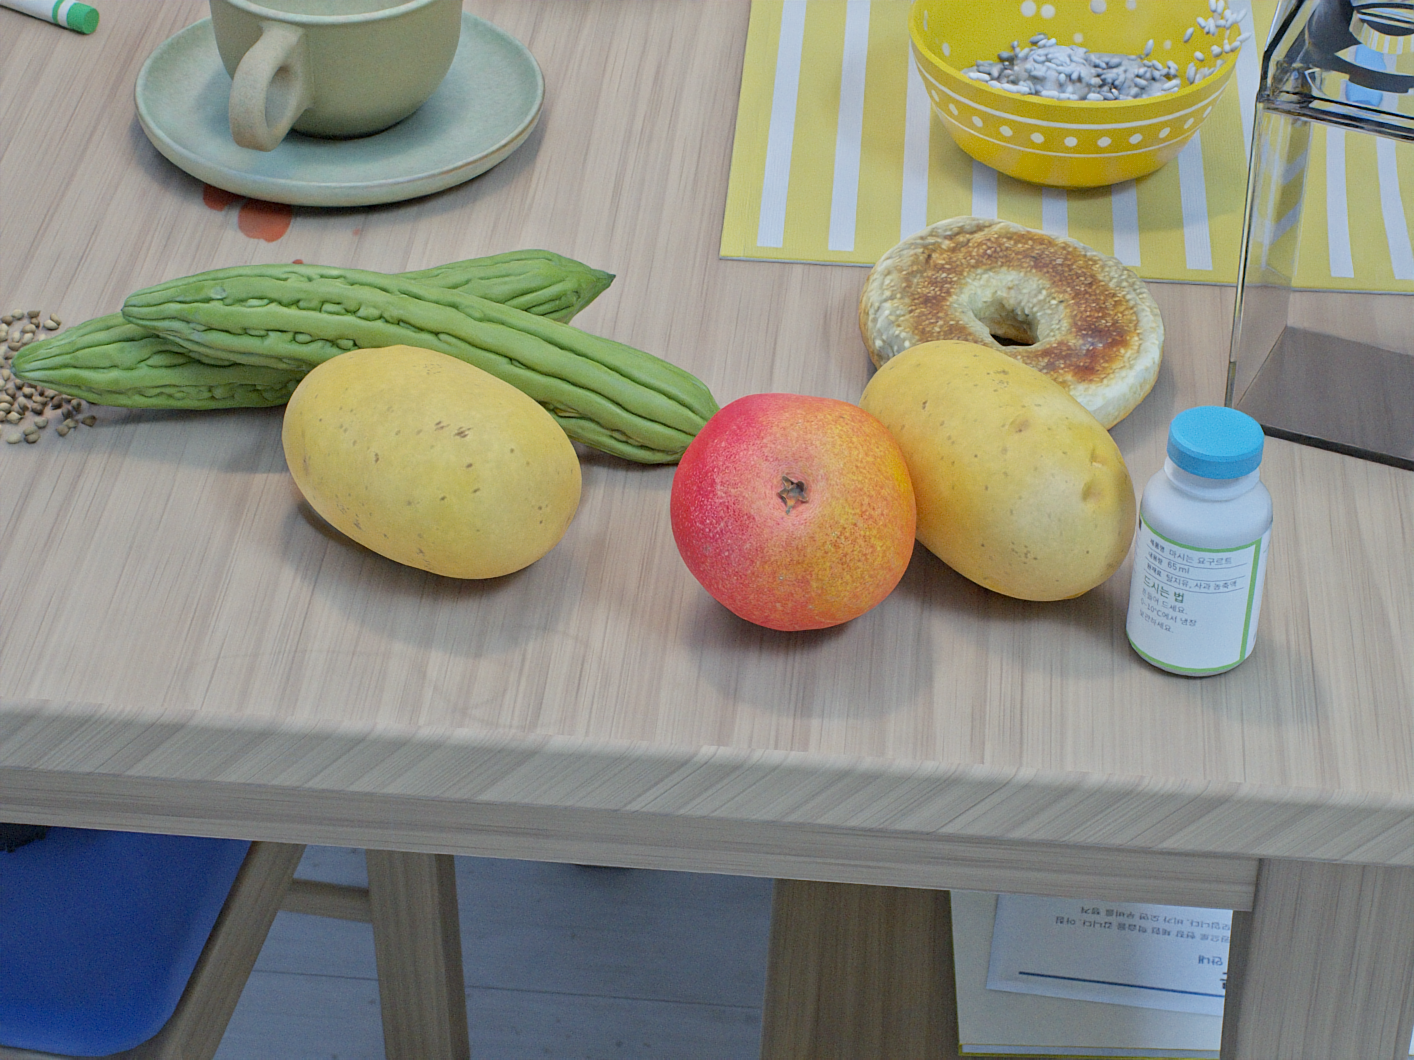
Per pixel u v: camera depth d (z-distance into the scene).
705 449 1.042
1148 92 1.315
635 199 1.283
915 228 1.267
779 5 1.407
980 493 1.048
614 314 1.219
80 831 1.436
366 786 1.042
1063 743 1.032
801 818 1.035
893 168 1.302
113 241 1.252
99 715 1.037
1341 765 1.027
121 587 1.085
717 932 2.074
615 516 1.121
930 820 1.032
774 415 1.037
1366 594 1.095
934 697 1.049
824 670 1.058
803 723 1.037
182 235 1.256
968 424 1.054
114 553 1.099
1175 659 1.053
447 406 1.056
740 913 2.088
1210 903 1.125
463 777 1.037
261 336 1.119
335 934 2.065
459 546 1.053
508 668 1.056
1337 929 1.122
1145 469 1.149
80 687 1.044
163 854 1.429
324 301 1.118
